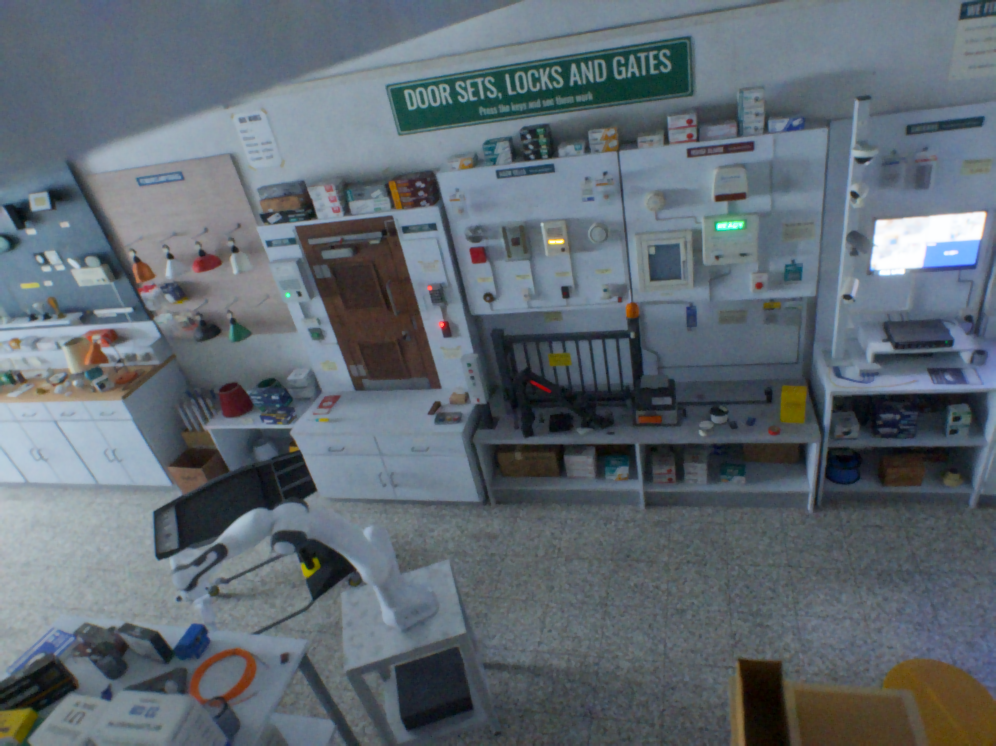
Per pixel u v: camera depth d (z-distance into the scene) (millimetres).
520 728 2811
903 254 3109
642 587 3332
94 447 4578
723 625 3063
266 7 1074
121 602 3878
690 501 3736
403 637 2443
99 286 4383
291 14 1142
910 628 2880
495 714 2721
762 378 3740
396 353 4016
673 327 3677
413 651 2397
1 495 5114
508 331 3925
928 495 3440
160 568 4075
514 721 2842
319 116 3444
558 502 3962
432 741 2707
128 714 1978
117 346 4533
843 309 3185
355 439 3892
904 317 3359
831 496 3580
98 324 4588
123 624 2500
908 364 3218
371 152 3498
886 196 3049
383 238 3596
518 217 3375
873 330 3342
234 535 2202
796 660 2851
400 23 1576
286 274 3779
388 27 1512
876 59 2775
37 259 4354
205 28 936
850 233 2889
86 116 747
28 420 4594
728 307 3538
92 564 4218
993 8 2589
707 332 3650
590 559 3550
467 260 3578
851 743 1793
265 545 4093
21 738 2129
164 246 4121
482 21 3020
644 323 3702
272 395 4101
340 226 3601
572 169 3176
